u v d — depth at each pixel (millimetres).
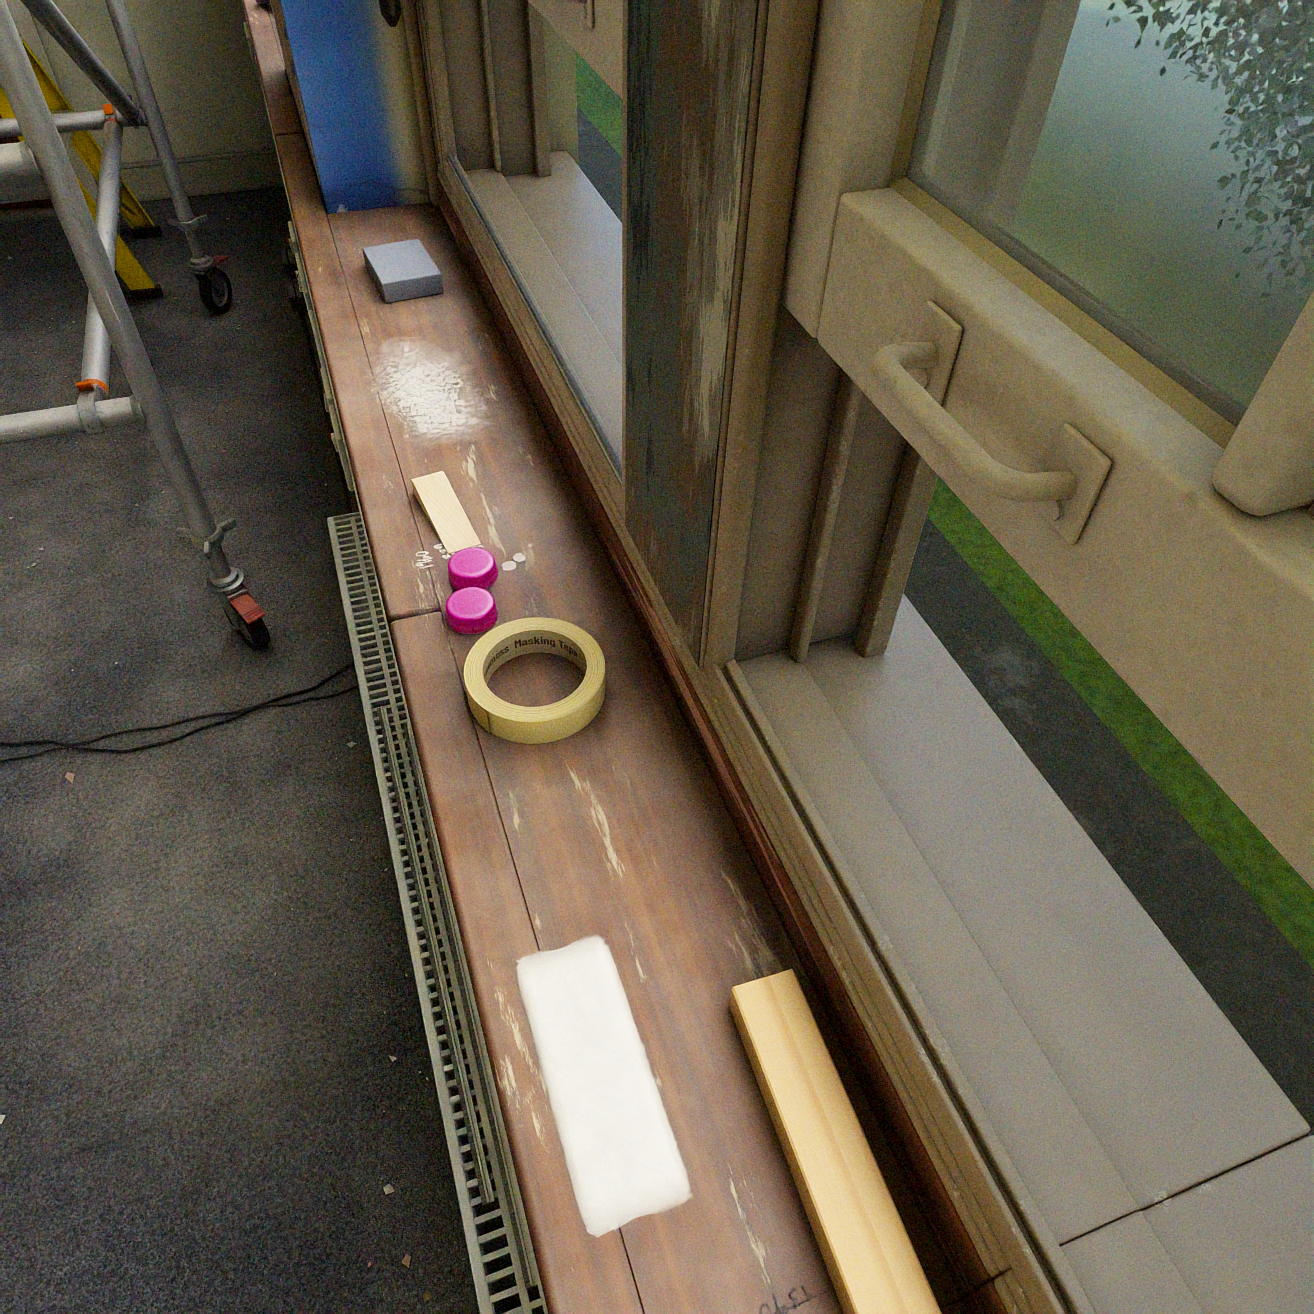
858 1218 460
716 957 575
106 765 2120
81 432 2968
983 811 593
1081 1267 418
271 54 1719
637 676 727
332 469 2873
